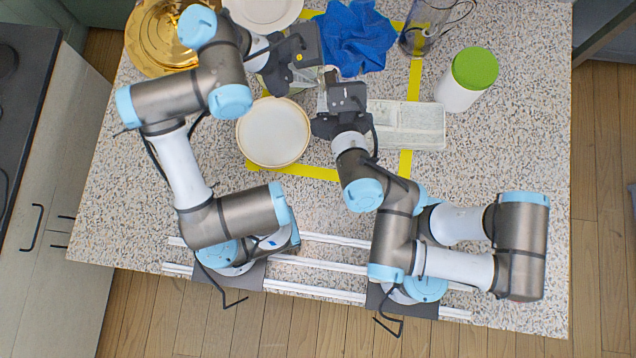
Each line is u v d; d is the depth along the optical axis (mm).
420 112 1170
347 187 667
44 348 1330
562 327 1048
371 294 1042
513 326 1049
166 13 1189
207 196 653
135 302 1793
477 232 764
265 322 1772
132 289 1805
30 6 1692
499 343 1750
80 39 2036
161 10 1195
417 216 900
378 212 722
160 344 1754
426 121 1164
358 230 1105
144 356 1744
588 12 1868
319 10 1254
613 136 1953
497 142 1158
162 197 1127
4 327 1139
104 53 2061
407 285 851
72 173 1366
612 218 1867
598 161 1926
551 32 1235
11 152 1115
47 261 1291
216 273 1055
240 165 1146
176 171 622
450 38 1231
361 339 1755
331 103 717
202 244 665
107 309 1787
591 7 1874
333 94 711
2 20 1559
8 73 1154
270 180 1136
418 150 1154
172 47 1168
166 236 1103
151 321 1775
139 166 1147
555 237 1099
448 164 1145
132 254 1093
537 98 1187
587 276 1810
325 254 1091
